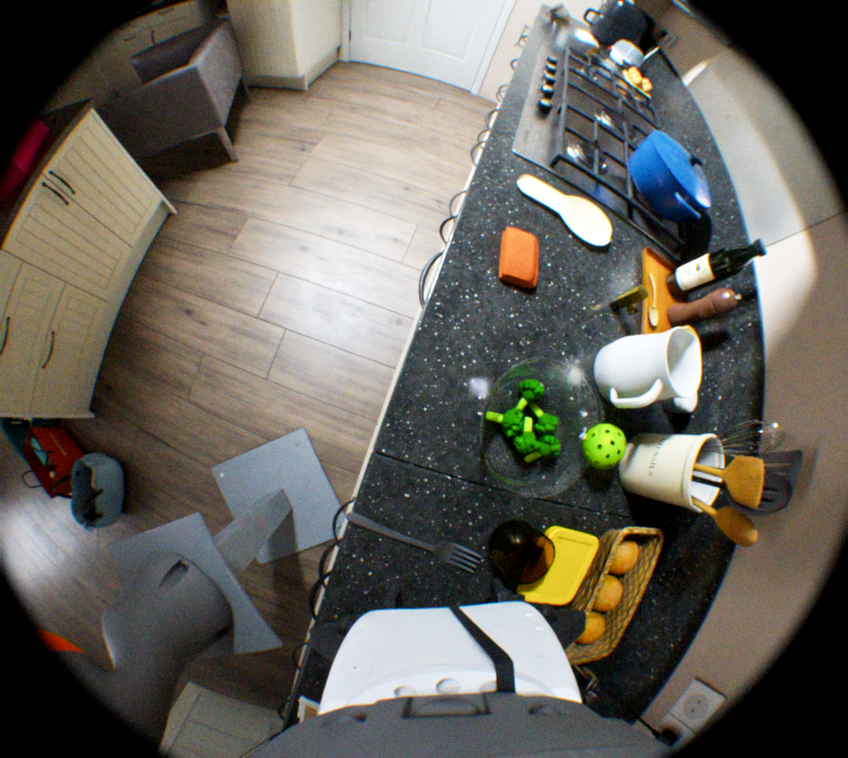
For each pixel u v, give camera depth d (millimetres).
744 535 185
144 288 1179
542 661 69
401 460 414
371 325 1345
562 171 517
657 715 189
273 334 1273
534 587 375
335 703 55
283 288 1302
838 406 153
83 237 699
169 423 1143
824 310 192
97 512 817
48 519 858
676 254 555
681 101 538
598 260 506
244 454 1183
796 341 256
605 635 389
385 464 406
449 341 439
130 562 385
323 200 1379
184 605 329
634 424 479
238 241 1289
